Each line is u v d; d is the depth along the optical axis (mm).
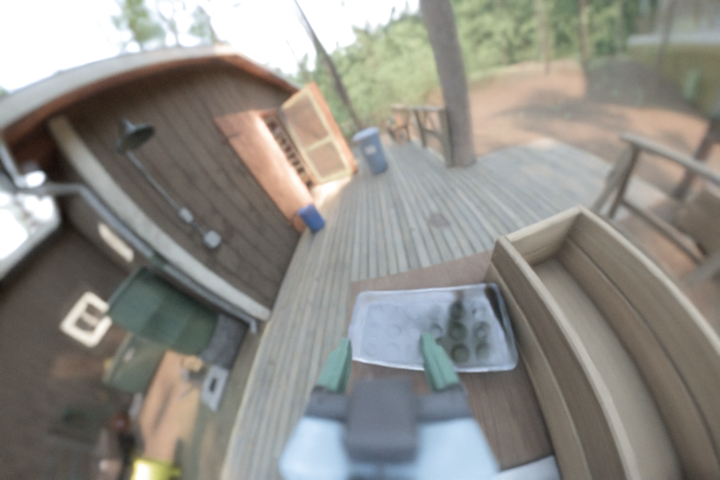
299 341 1223
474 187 1601
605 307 118
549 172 1165
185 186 1082
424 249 1371
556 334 110
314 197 3559
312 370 995
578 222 170
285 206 2336
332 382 98
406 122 3653
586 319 140
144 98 722
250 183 1821
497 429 132
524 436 102
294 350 1179
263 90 2406
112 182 559
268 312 1551
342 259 1754
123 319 610
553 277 223
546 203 998
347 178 3574
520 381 165
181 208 1027
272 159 2289
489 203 1349
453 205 1570
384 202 2195
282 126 3197
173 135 994
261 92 2341
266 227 1914
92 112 389
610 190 417
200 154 1246
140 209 733
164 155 921
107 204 593
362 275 1479
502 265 227
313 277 1742
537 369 137
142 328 699
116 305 586
